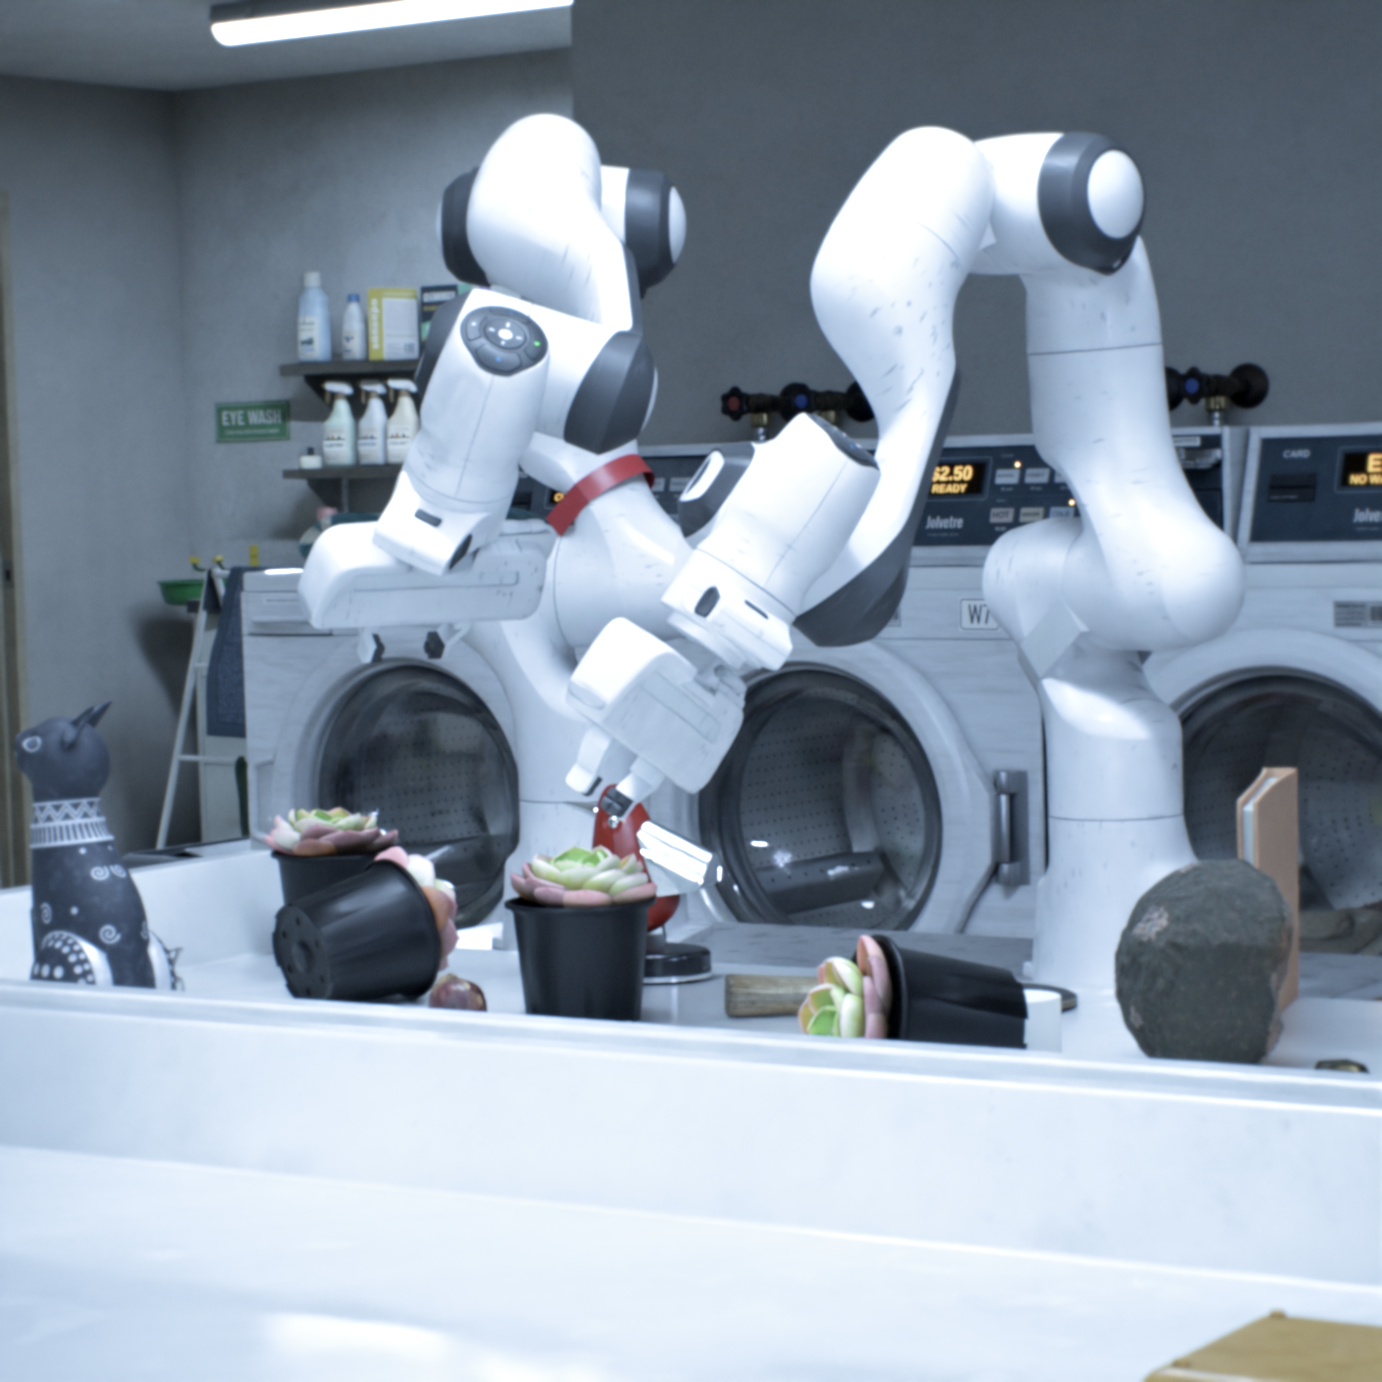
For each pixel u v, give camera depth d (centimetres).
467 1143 206.4
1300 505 511.0
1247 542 513.8
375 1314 176.9
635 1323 173.6
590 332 286.0
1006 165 288.0
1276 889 238.1
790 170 600.3
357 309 1076.1
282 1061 215.6
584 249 299.9
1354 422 545.4
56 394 1089.8
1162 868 299.2
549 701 327.7
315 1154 211.5
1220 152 555.1
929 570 480.2
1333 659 442.7
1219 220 556.0
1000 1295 177.3
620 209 318.8
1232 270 555.3
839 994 226.0
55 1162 218.8
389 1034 213.1
